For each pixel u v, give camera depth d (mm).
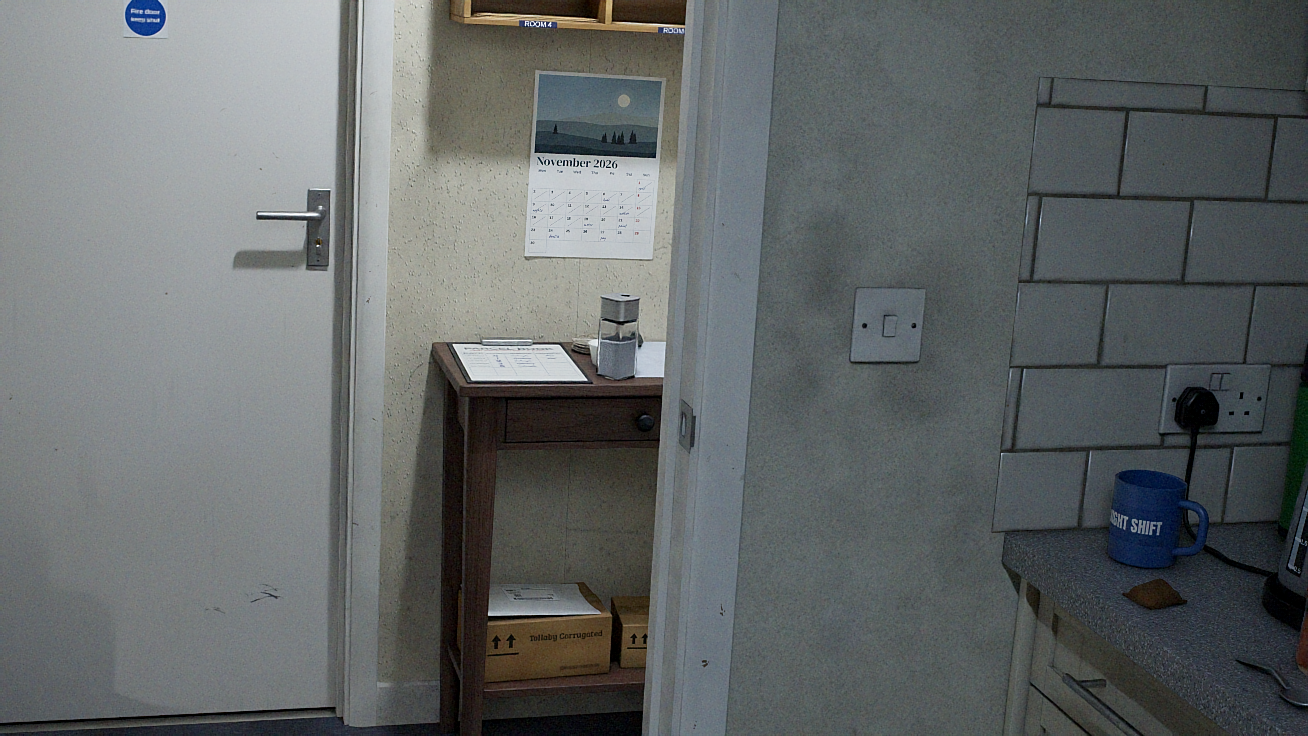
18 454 3330
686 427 1979
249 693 3565
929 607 2100
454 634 3499
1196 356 2115
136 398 3366
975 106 1965
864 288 1973
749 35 1861
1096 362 2080
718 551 1992
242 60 3274
